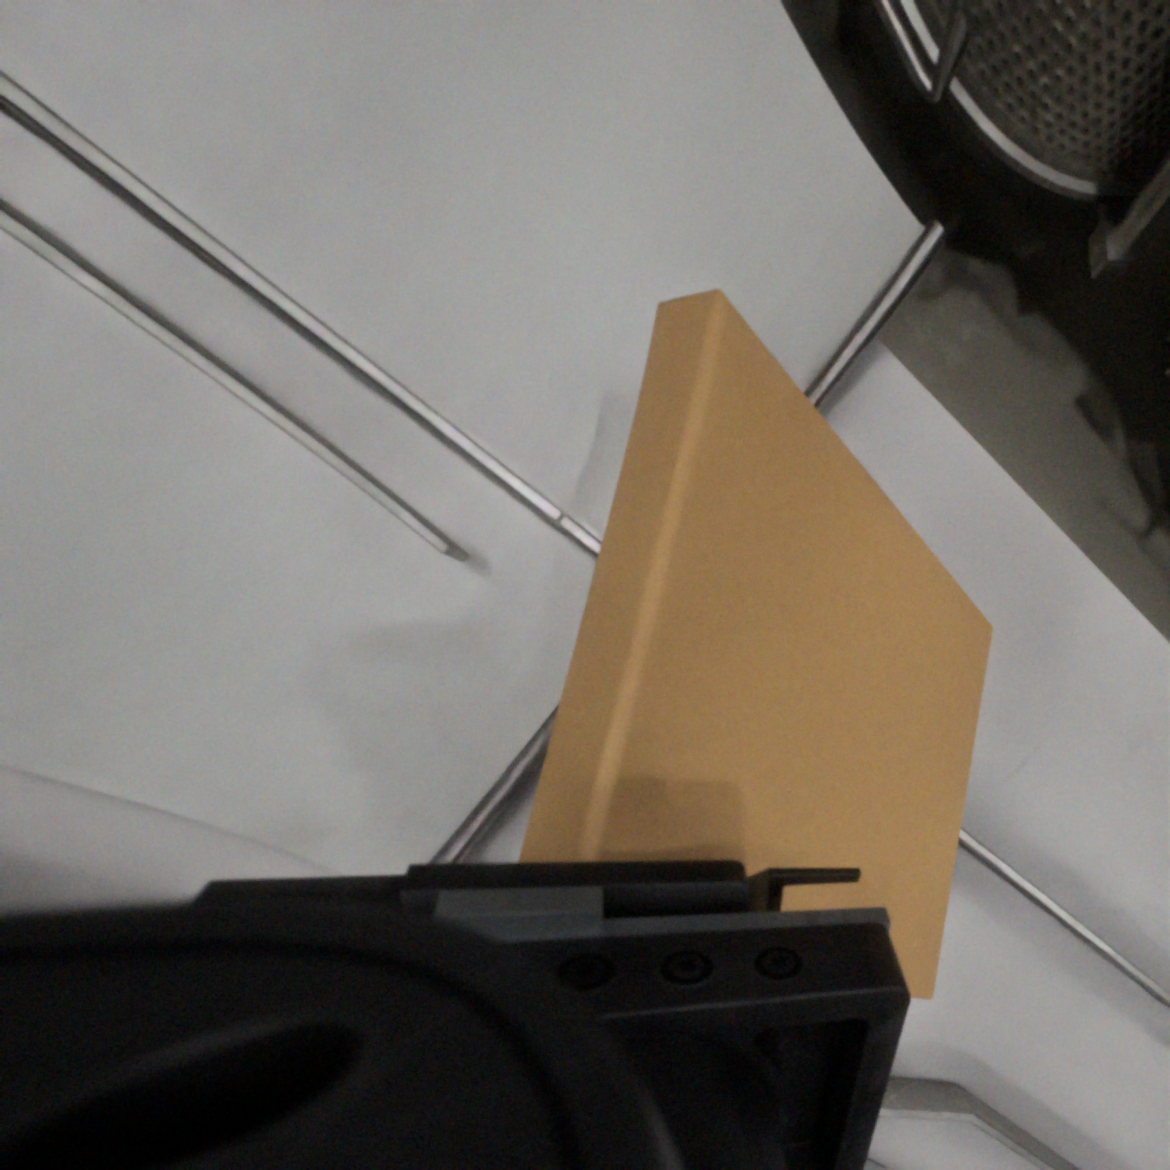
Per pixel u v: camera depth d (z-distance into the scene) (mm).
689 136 374
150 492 346
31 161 335
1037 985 537
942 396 1188
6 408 339
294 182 345
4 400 339
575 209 365
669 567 223
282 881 126
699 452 230
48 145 336
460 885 127
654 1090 118
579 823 208
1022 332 1210
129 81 337
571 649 391
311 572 358
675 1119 116
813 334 400
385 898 127
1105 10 782
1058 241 1203
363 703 370
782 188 387
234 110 342
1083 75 827
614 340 374
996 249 1173
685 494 226
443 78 352
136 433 344
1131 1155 599
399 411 357
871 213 400
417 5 350
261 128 343
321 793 373
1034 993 538
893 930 341
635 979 127
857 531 301
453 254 356
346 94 347
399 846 384
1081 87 837
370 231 350
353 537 359
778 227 388
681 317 240
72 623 348
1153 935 563
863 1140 168
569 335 369
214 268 343
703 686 237
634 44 366
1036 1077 553
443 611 372
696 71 373
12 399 339
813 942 145
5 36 333
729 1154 118
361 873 382
